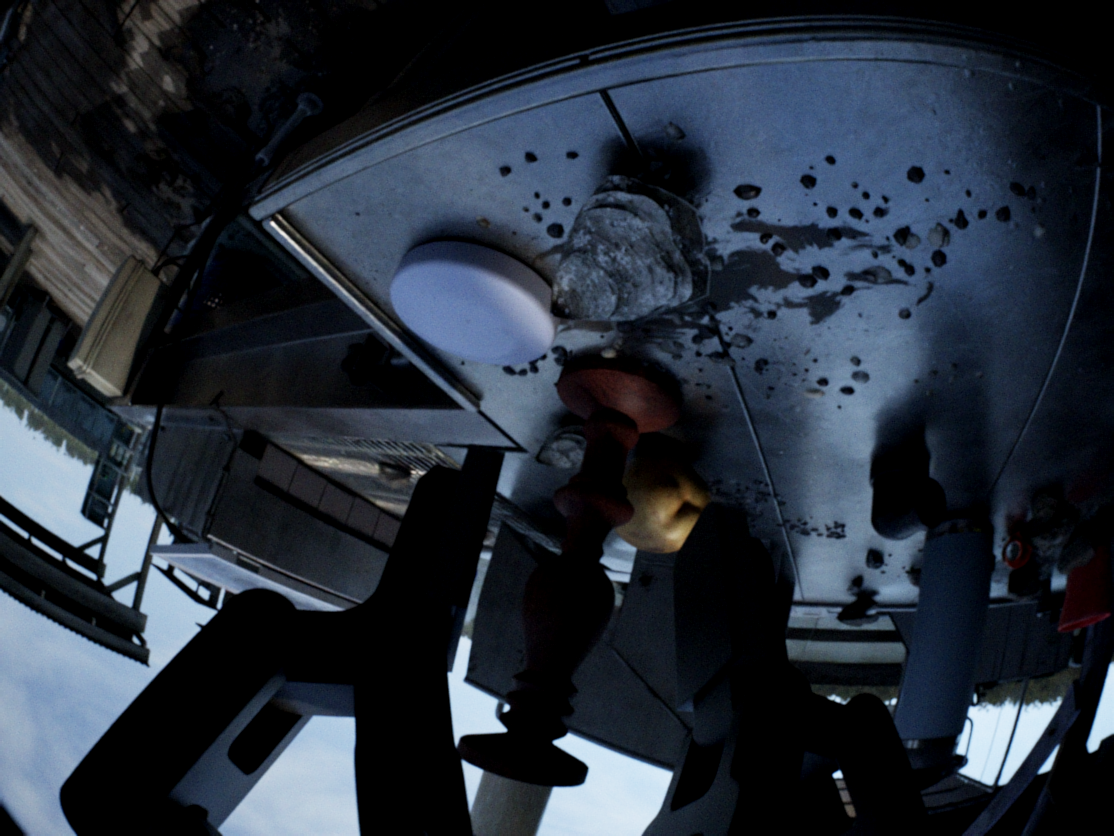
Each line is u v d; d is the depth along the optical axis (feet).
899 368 0.803
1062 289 0.477
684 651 0.317
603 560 2.757
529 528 2.619
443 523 0.301
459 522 0.287
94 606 12.004
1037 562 1.421
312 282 2.743
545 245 0.810
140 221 6.430
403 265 0.870
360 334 2.284
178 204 5.895
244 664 0.186
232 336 2.733
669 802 0.234
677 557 0.386
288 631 0.207
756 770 0.195
